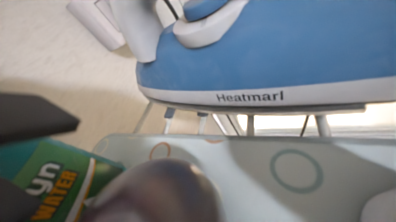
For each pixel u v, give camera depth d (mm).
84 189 95
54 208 82
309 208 69
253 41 85
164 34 125
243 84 104
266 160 89
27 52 177
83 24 229
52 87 195
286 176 80
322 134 98
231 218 81
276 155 88
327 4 64
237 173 93
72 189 90
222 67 103
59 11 207
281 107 110
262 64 89
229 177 94
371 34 62
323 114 97
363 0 59
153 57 138
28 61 177
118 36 242
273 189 80
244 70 97
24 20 176
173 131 418
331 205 66
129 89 299
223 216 57
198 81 123
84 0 201
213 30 90
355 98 83
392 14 57
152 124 348
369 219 54
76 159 96
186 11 101
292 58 80
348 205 64
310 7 67
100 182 105
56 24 203
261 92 103
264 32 80
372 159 69
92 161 106
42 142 85
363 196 64
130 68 305
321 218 66
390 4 57
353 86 78
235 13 85
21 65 172
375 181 64
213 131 684
